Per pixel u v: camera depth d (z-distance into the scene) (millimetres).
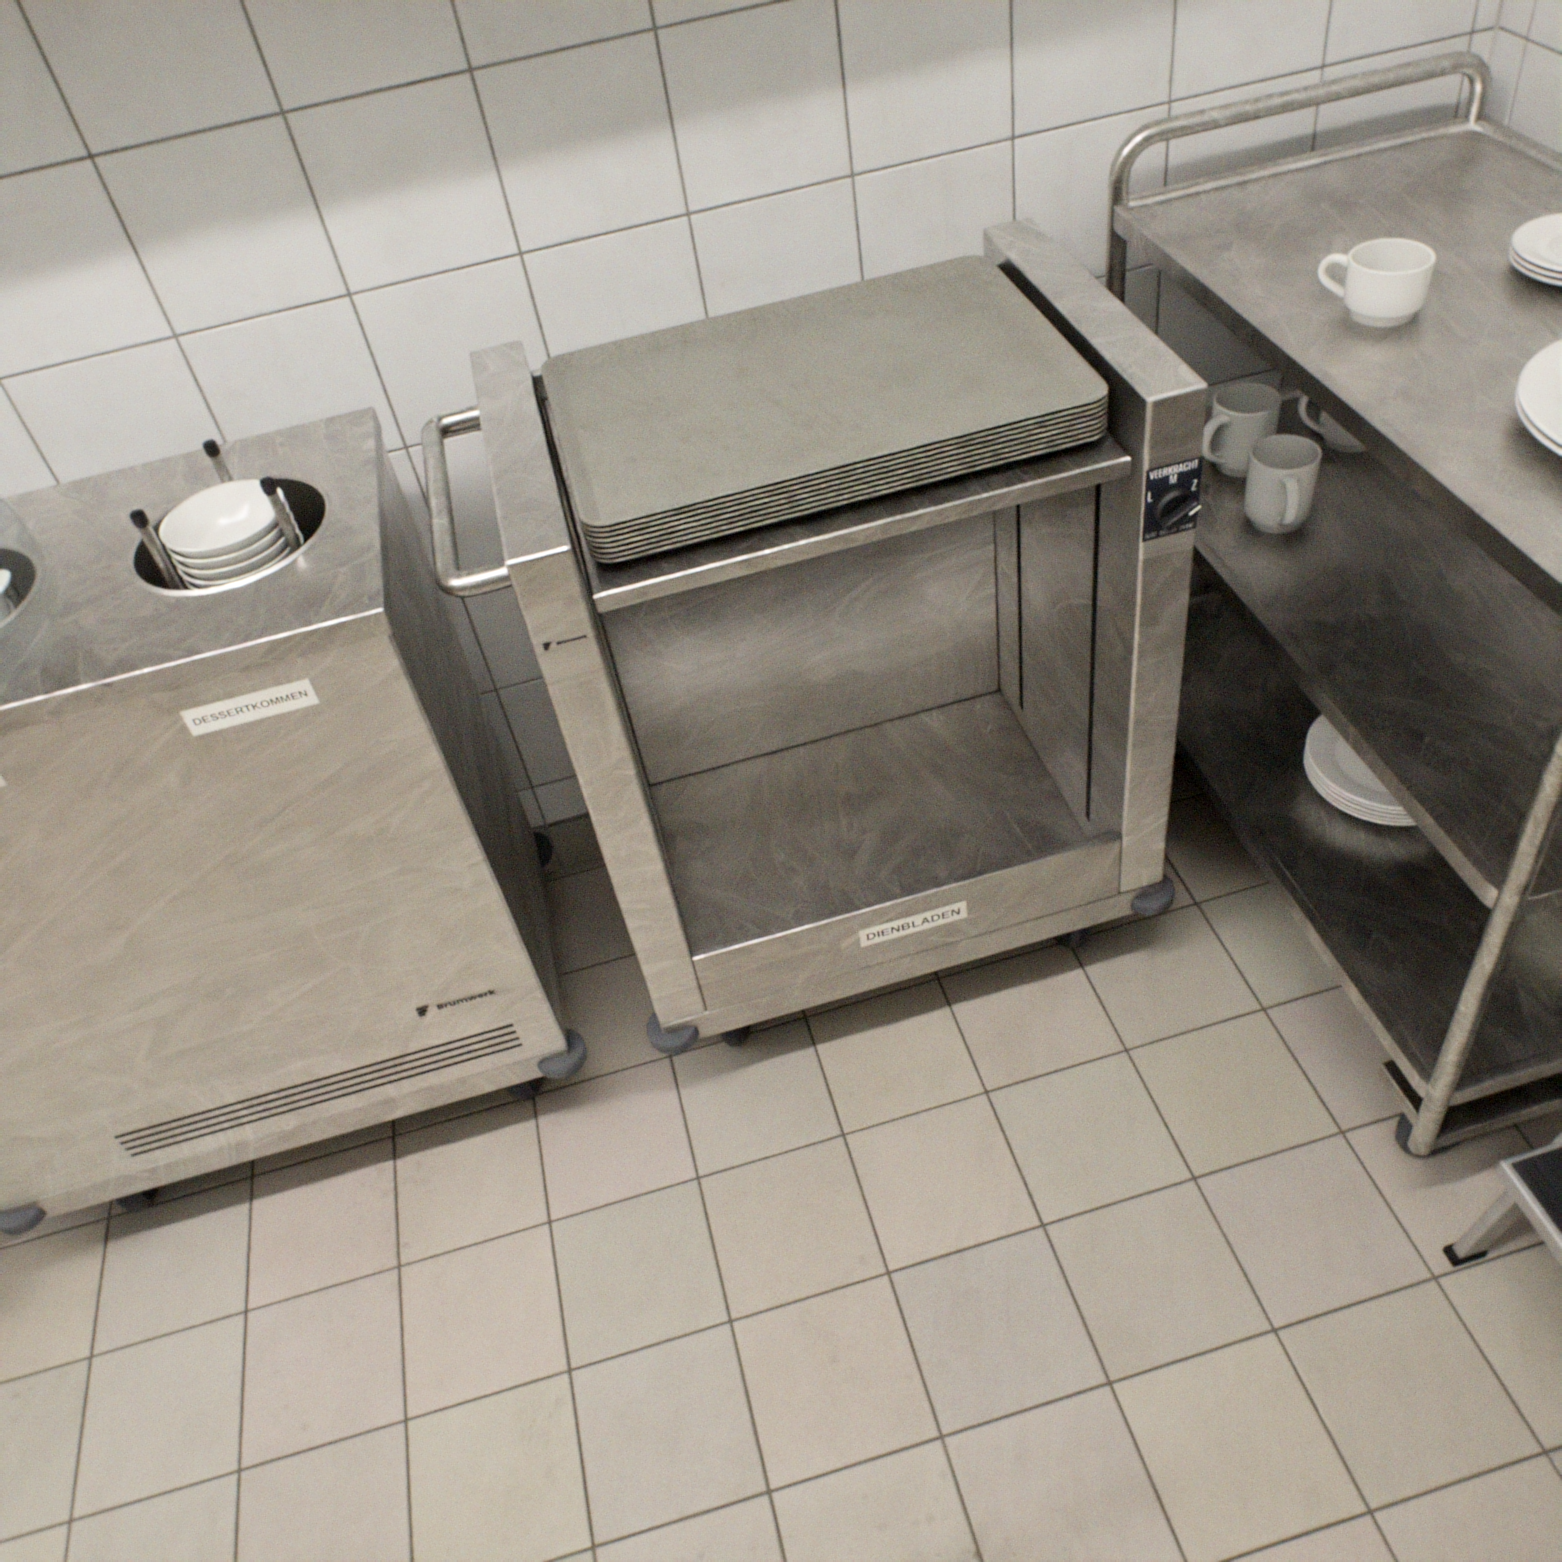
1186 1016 1846
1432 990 1525
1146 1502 1424
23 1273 1803
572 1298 1675
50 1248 1825
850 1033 1901
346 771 1336
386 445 1662
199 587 1367
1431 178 1566
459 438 1680
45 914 1362
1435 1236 1584
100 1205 1863
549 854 1990
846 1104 1820
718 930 1805
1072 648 1676
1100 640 1569
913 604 1918
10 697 1202
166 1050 1534
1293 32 1597
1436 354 1290
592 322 1624
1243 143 1674
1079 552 1559
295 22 1346
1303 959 1886
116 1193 1680
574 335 1629
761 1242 1694
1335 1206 1626
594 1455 1535
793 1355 1587
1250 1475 1429
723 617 1852
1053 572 1670
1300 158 1635
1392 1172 1647
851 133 1551
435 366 1612
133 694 1217
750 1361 1589
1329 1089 1738
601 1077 1905
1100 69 1571
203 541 1368
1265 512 1623
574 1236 1735
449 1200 1797
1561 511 1093
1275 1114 1724
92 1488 1584
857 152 1567
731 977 1674
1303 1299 1553
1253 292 1426
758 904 1828
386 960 1524
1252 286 1436
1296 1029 1808
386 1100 1689
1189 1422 1475
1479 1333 1499
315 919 1456
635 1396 1577
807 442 1335
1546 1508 1368
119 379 1532
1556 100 1592
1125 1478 1444
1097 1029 1851
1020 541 1767
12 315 1460
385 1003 1571
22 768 1243
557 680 1311
